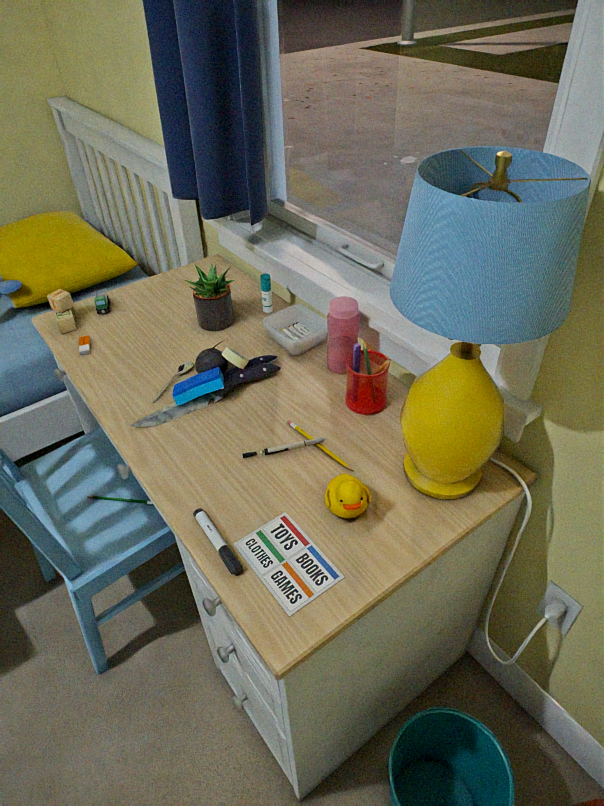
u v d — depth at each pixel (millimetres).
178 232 1653
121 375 1188
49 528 1252
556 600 1050
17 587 1586
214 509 906
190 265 1566
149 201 1804
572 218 575
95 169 2151
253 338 1278
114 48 1663
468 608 1176
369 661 947
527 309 615
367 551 836
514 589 1161
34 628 1490
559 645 1115
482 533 956
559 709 1198
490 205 556
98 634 1301
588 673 1077
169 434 1044
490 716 1288
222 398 1119
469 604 1163
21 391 1653
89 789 1202
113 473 1374
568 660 1111
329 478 949
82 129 2044
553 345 830
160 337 1294
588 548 942
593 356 783
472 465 835
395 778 1171
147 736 1280
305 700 853
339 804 1168
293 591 788
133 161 1756
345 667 886
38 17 2047
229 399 1116
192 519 892
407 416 849
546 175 678
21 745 1272
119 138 1717
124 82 1707
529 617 1159
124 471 1055
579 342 792
